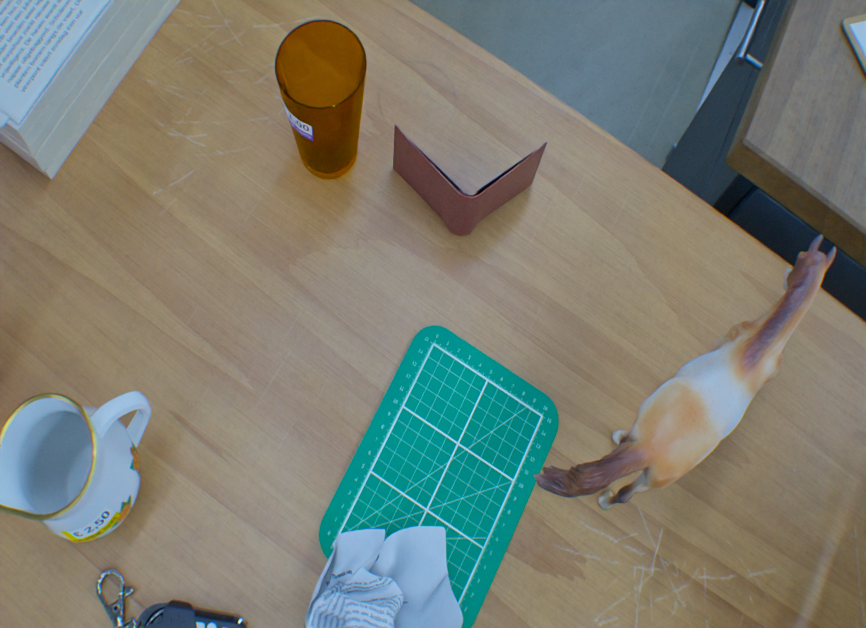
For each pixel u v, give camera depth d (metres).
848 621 0.540
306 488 0.546
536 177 0.637
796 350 0.606
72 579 0.513
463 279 0.604
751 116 0.628
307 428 0.560
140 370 0.563
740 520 0.560
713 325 0.607
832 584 0.548
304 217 0.611
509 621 0.527
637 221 0.631
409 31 0.673
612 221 0.629
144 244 0.594
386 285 0.598
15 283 0.576
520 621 0.528
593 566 0.543
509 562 0.540
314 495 0.545
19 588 0.507
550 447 0.564
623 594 0.538
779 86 0.639
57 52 0.562
